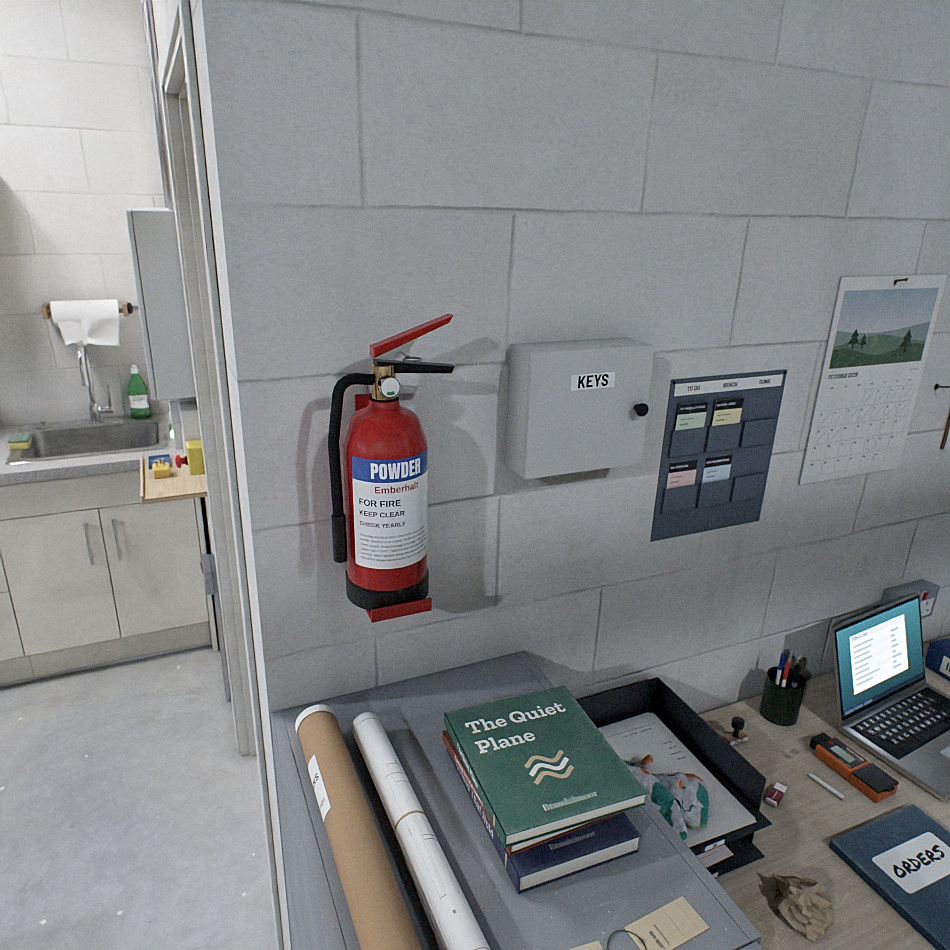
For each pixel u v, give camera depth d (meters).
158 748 2.465
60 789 2.286
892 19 1.187
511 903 0.852
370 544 0.978
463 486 1.159
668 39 1.041
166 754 2.440
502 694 1.212
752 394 1.345
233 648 2.289
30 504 2.512
